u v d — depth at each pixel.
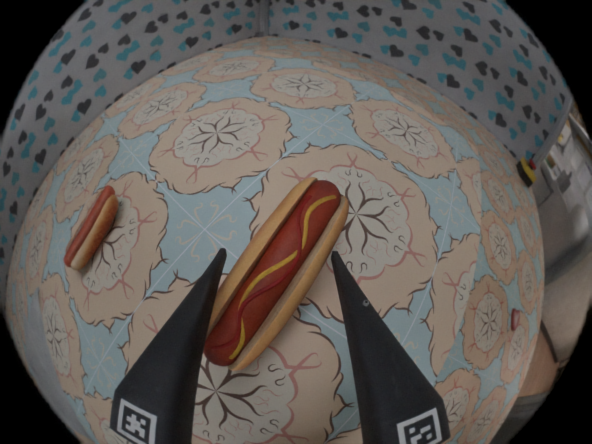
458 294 0.182
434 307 0.176
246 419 0.119
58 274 0.147
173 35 0.384
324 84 0.377
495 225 0.236
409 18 0.325
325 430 0.116
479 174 0.291
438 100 0.445
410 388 0.051
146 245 0.191
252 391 0.135
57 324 0.108
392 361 0.064
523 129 0.294
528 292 0.174
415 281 0.190
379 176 0.253
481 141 0.372
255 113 0.305
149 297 0.165
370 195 0.237
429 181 0.259
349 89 0.375
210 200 0.222
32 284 0.111
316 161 0.257
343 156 0.265
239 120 0.294
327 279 0.188
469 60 0.304
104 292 0.157
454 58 0.343
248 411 0.124
